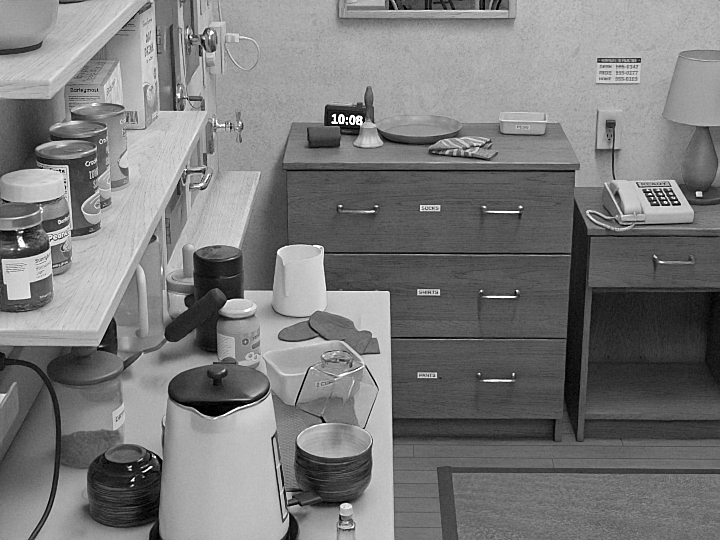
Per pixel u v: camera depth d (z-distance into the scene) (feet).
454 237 12.291
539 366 12.691
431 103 13.406
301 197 12.191
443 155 12.252
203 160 10.521
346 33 13.194
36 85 4.562
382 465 6.260
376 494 6.010
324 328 7.734
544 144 12.602
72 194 5.696
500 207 12.191
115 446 5.868
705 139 12.822
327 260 12.383
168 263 8.812
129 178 6.629
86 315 4.975
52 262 5.322
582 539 11.353
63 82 4.746
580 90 13.339
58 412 5.756
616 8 13.072
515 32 13.163
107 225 5.951
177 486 5.313
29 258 4.940
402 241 12.311
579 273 12.899
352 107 12.876
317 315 7.856
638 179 13.624
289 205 12.218
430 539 11.382
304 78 13.346
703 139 12.821
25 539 5.665
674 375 13.726
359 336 7.528
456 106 13.412
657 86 13.313
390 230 12.279
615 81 13.292
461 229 12.265
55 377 6.100
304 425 6.631
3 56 4.928
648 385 13.505
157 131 7.482
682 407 13.041
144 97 7.463
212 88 11.076
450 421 13.073
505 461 12.657
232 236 9.946
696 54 12.906
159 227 8.554
